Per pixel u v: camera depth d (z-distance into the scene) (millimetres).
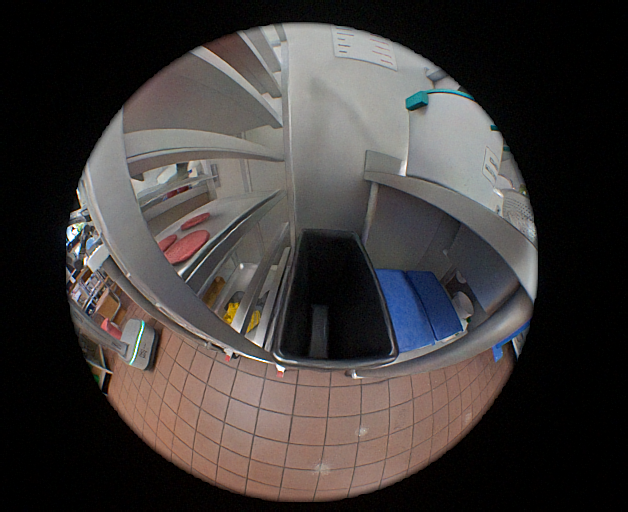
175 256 125
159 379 275
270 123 220
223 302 514
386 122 237
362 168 417
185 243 152
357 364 163
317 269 682
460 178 86
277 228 688
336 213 588
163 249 154
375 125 264
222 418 267
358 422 279
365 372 331
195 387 371
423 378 352
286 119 233
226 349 541
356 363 164
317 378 532
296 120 307
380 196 485
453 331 236
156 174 385
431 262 673
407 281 499
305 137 361
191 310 66
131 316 545
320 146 383
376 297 284
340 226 634
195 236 169
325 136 348
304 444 204
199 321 72
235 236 159
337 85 160
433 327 291
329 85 166
